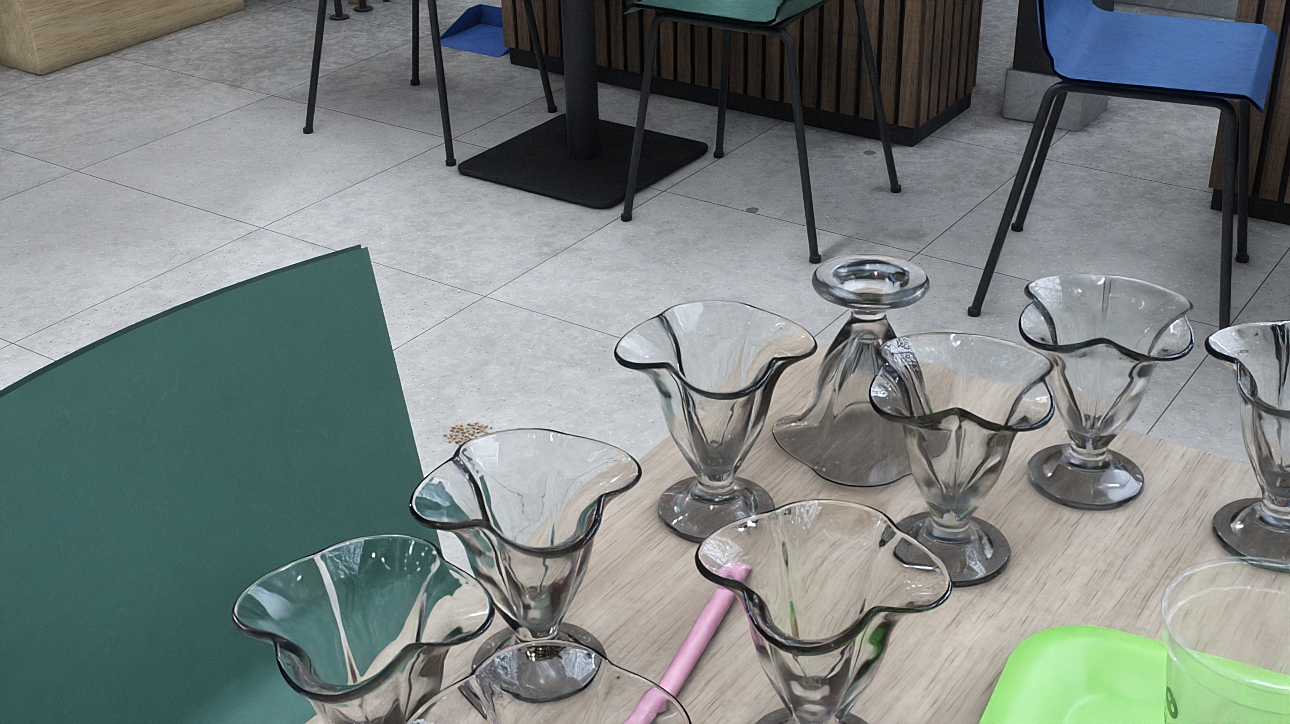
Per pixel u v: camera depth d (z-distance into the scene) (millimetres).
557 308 2885
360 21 4531
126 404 1095
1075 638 837
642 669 855
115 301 2948
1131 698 819
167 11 4434
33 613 1043
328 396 1216
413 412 2564
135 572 1115
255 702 1208
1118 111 3744
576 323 2831
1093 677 827
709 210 3270
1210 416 2502
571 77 3403
